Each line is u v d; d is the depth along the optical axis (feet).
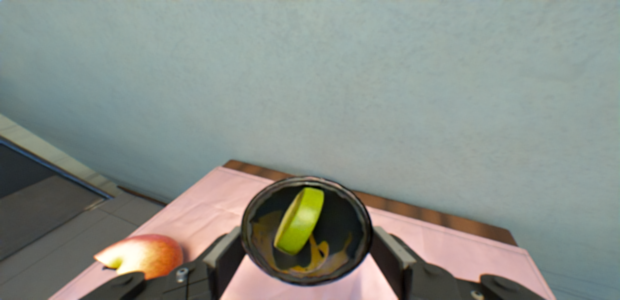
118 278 0.193
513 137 0.533
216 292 0.233
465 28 0.395
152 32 0.679
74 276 3.078
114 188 4.430
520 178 0.626
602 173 0.526
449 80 0.478
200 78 0.776
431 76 0.485
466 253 0.694
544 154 0.540
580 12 0.331
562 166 0.548
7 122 2.781
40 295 2.857
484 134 0.554
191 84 0.824
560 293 1.144
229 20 0.551
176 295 0.174
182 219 0.798
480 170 0.656
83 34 0.812
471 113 0.521
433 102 0.533
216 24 0.574
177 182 2.268
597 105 0.418
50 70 1.169
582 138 0.477
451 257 0.681
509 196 0.701
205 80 0.775
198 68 0.737
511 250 0.705
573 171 0.549
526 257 0.684
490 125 0.529
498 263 0.665
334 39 0.496
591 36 0.347
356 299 0.571
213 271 0.230
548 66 0.397
